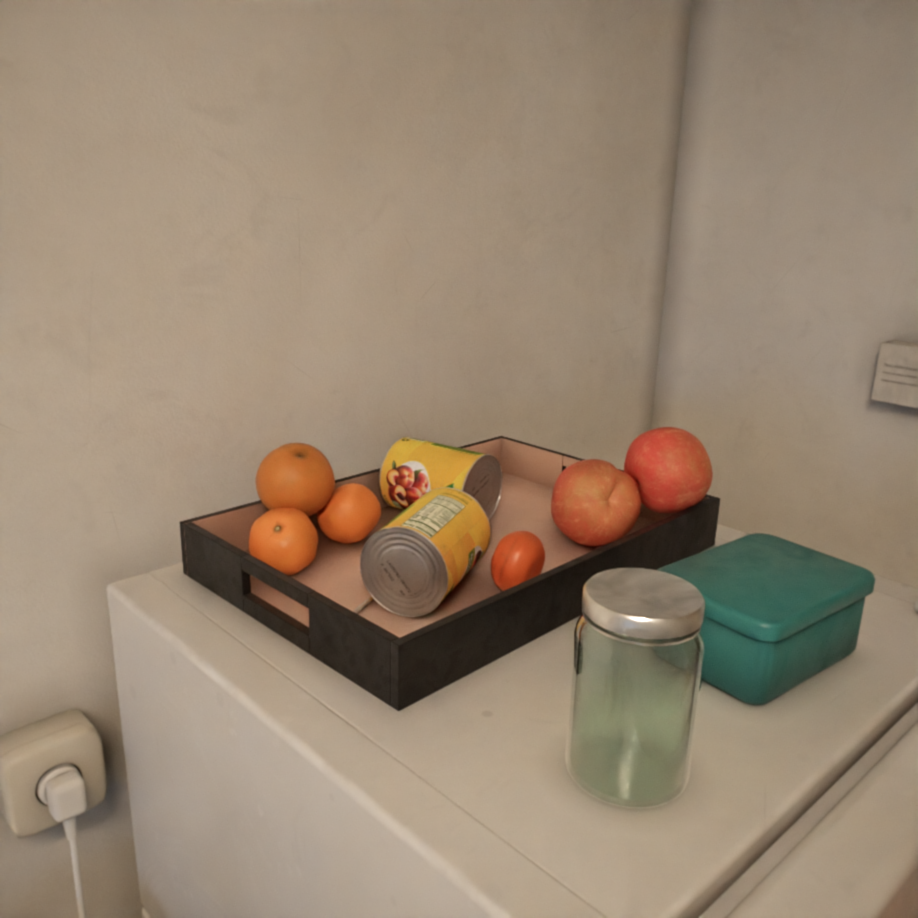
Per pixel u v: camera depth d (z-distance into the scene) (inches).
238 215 31.56
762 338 47.36
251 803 23.95
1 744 29.74
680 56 47.00
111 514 30.97
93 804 31.32
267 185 32.07
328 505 31.37
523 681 24.24
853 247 42.93
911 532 43.52
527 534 28.29
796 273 45.28
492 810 19.21
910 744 22.17
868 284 42.75
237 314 32.49
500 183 40.11
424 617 27.01
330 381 36.17
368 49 33.62
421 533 26.08
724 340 49.06
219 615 27.46
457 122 37.51
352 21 32.86
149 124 28.63
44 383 28.31
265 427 34.53
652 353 51.98
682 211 49.44
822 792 21.09
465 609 24.06
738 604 23.21
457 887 17.34
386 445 39.16
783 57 43.65
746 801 19.70
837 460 45.60
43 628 30.26
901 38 39.62
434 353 39.83
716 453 50.83
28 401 28.10
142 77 28.12
